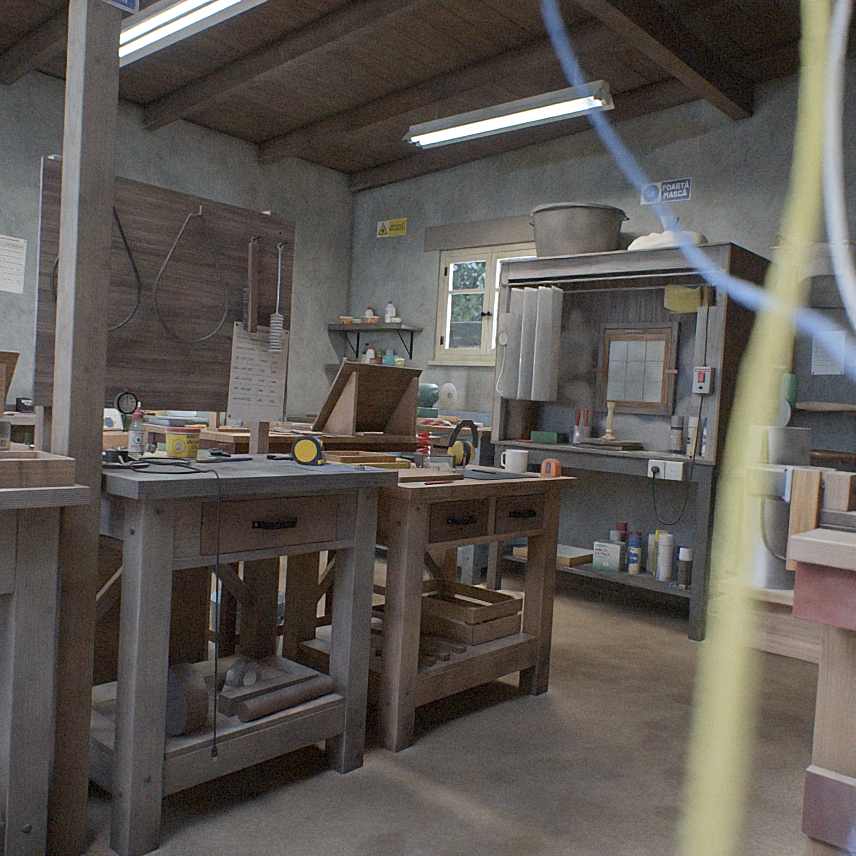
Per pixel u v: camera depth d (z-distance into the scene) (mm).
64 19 3849
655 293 4460
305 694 2203
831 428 4033
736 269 3813
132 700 1802
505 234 5356
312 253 6057
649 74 4511
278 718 2109
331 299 6224
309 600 2775
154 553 1809
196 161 5295
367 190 6229
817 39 140
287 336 2643
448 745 2525
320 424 3212
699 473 3861
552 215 4433
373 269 6177
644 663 3468
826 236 4058
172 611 2609
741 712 78
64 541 1749
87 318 1752
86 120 1722
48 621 1644
